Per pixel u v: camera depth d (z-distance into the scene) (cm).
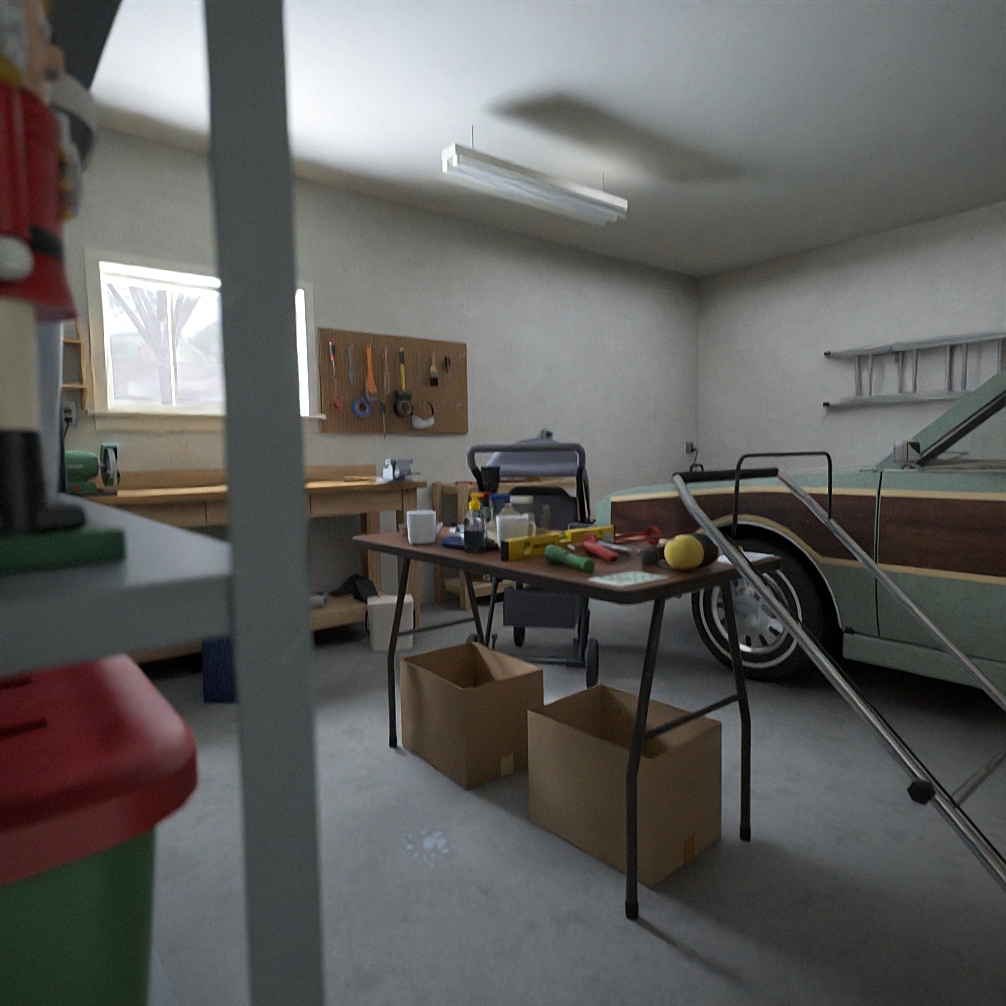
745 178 397.8
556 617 307.1
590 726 202.0
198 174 351.7
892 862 165.3
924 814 186.4
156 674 316.2
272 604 30.5
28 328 32.3
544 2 238.8
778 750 226.5
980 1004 123.5
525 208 440.4
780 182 404.9
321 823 186.5
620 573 151.7
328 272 398.9
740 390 600.8
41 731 40.3
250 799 30.3
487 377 477.3
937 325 478.8
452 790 203.3
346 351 405.9
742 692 170.3
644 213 453.7
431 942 140.7
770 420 580.5
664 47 266.7
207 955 138.3
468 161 319.4
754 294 584.9
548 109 313.3
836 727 244.3
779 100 309.1
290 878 31.7
